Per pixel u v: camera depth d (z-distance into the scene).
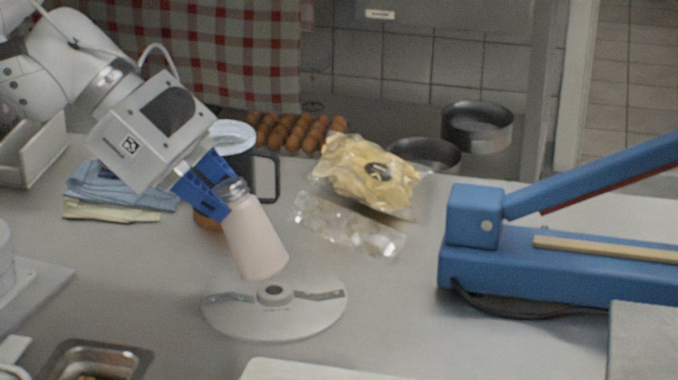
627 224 1.631
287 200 1.676
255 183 1.604
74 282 1.490
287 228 1.610
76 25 1.259
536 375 1.339
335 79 3.698
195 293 1.472
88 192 1.649
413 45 3.592
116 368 1.266
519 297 1.452
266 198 1.607
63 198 1.673
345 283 1.496
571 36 3.461
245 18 1.405
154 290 1.477
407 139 3.270
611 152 3.812
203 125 1.320
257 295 1.447
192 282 1.493
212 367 1.344
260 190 1.700
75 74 1.253
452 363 1.356
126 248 1.561
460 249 1.451
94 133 1.237
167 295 1.467
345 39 3.629
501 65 3.562
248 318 1.417
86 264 1.526
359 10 2.830
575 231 1.613
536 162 2.941
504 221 1.634
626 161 1.372
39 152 1.717
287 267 1.514
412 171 1.689
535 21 2.775
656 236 1.604
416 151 3.293
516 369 1.348
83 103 1.265
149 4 1.417
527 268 1.430
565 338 1.401
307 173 1.746
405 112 3.579
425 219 1.636
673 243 1.589
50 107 1.253
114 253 1.550
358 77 3.680
